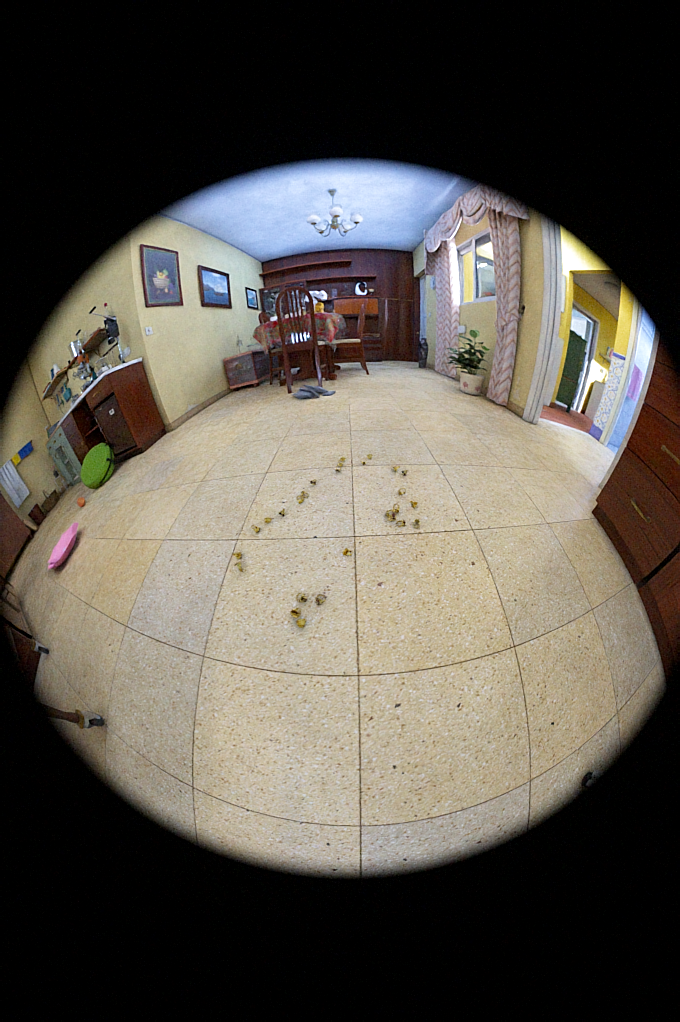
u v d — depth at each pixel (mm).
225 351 2108
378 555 510
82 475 897
